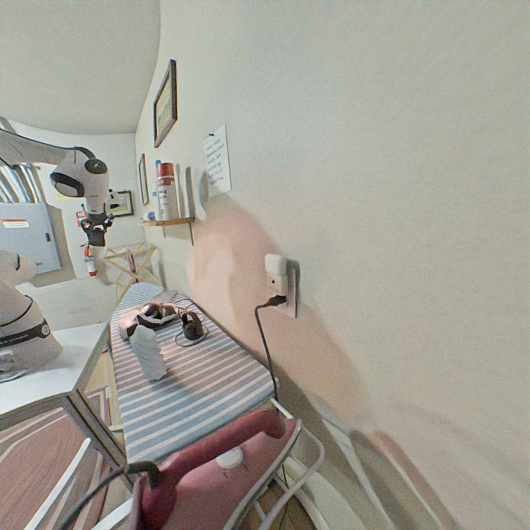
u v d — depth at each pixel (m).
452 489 0.227
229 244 0.588
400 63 0.168
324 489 0.513
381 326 0.282
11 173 1.157
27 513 0.738
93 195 0.498
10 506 0.768
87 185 0.464
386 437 0.298
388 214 0.240
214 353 0.582
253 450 0.251
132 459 0.266
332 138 0.269
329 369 0.388
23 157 0.428
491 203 0.146
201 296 0.914
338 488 0.450
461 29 0.141
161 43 0.713
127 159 1.724
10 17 0.709
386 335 0.278
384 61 0.177
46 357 0.506
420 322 0.233
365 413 0.332
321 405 0.432
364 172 0.249
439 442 0.224
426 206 0.200
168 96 0.740
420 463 0.251
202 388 0.453
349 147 0.254
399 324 0.259
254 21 0.298
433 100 0.157
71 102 1.010
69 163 0.433
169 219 0.721
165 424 0.348
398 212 0.229
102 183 0.488
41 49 0.770
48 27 0.706
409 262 0.233
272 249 0.442
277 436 0.277
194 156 0.647
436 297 0.212
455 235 0.180
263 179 0.410
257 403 0.413
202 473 0.213
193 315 0.633
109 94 0.994
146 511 0.159
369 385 0.317
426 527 0.274
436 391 0.220
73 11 0.658
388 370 0.283
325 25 0.212
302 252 0.376
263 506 0.669
